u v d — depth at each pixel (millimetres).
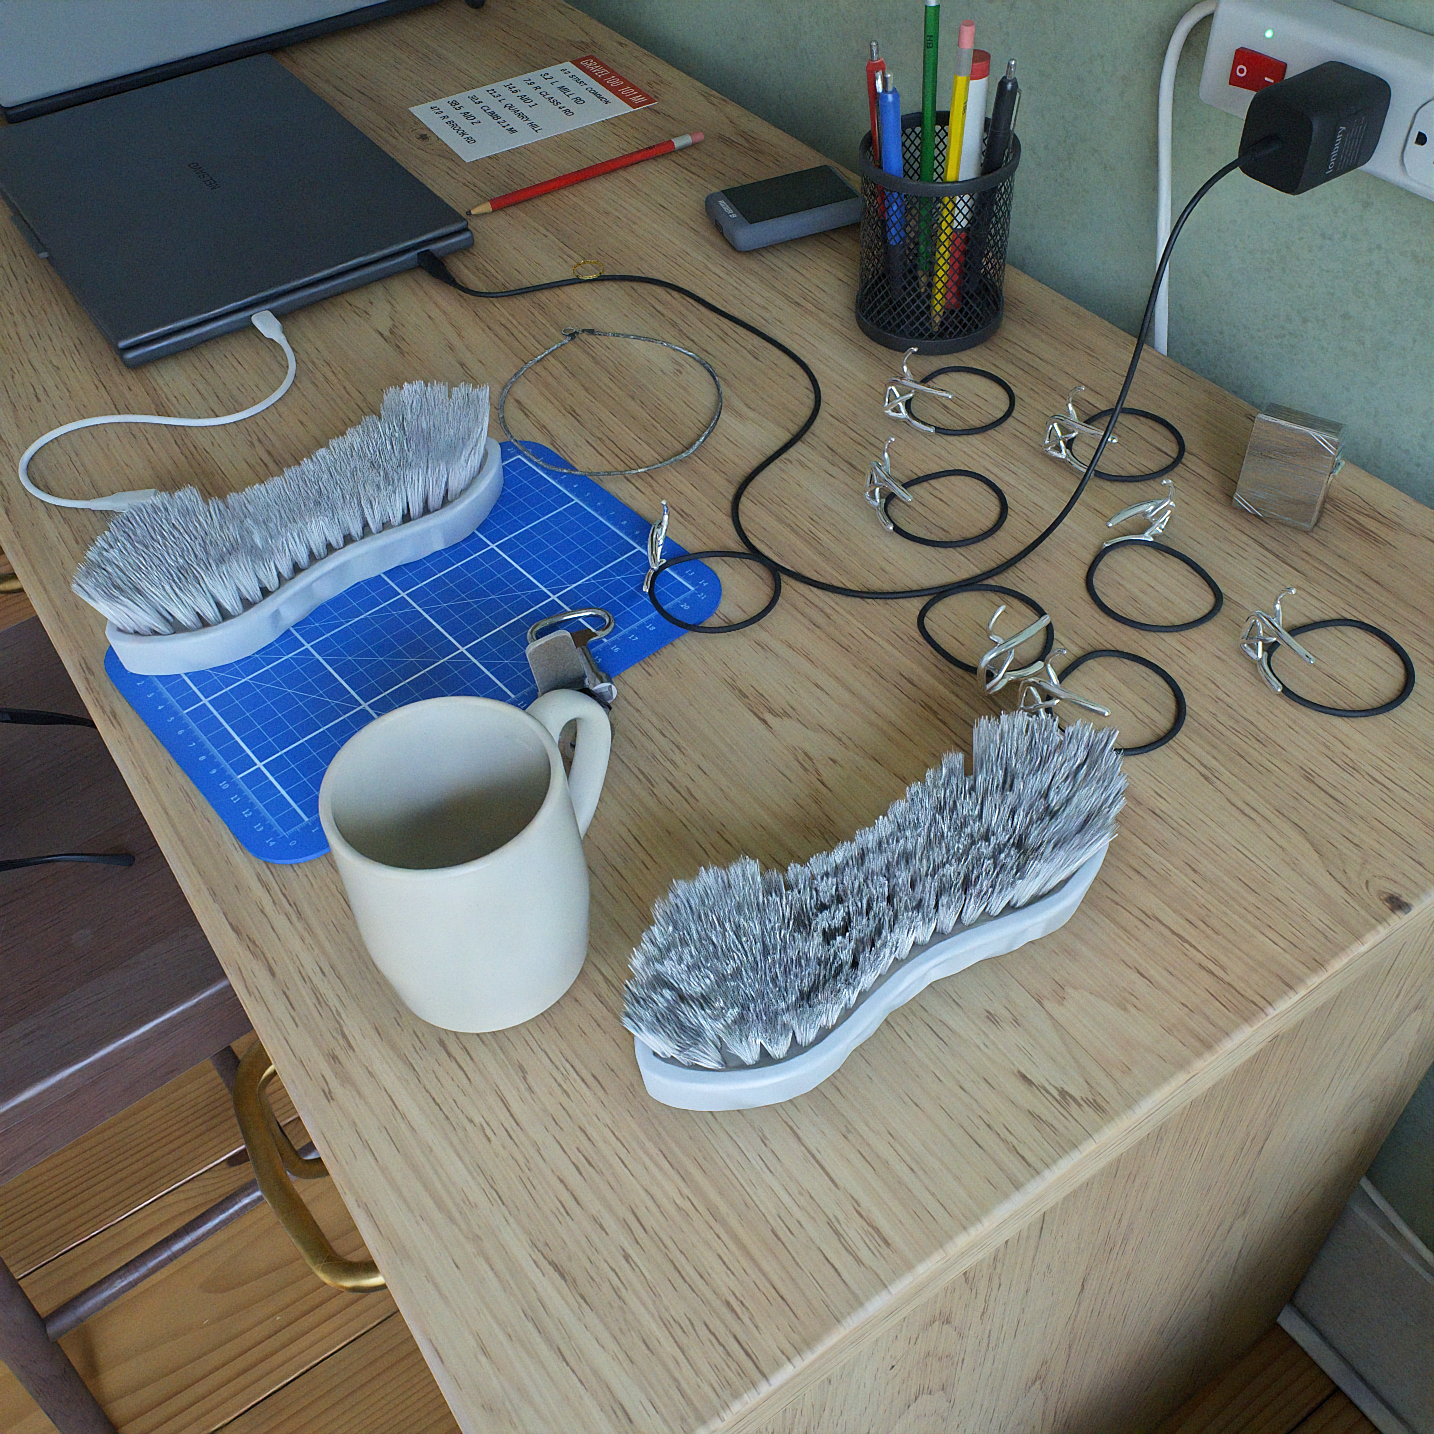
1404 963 650
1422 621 620
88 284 835
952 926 497
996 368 767
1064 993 502
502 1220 457
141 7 1030
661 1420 413
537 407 765
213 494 726
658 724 601
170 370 807
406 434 671
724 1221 452
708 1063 454
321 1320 1186
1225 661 609
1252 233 738
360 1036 505
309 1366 1162
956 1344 595
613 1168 466
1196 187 755
